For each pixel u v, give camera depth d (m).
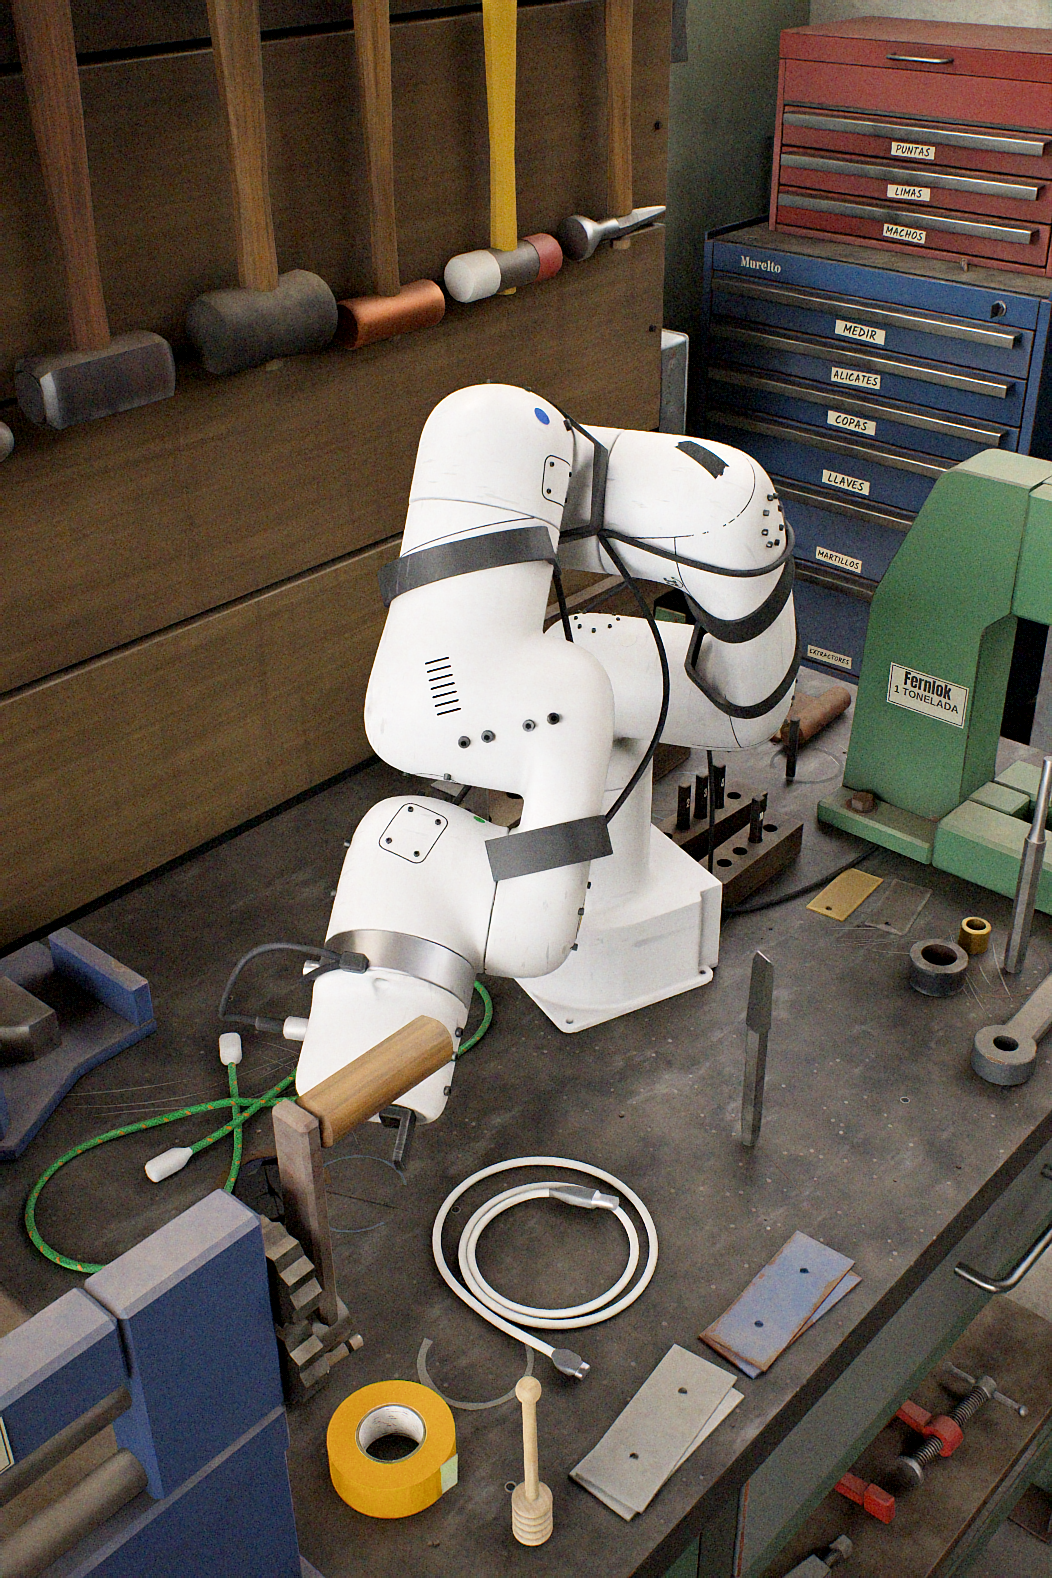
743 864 1.281
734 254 3.005
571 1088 1.104
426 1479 0.823
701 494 0.858
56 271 1.081
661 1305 0.944
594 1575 0.800
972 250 2.817
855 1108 1.084
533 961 0.807
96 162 1.075
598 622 1.073
